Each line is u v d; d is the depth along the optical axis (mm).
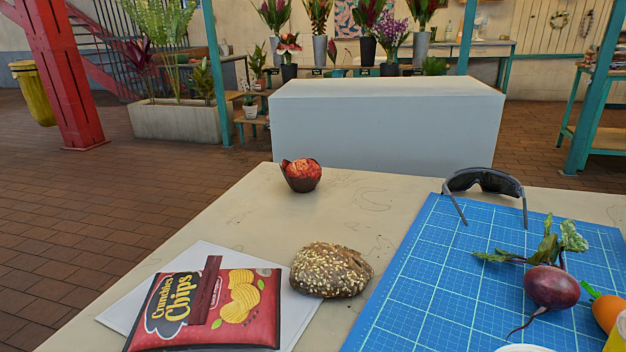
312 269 445
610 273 462
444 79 1875
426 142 1582
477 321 398
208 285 407
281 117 1644
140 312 403
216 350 379
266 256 534
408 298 436
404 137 1589
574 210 620
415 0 3276
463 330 388
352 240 564
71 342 401
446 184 663
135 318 427
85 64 6127
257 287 413
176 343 361
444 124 1535
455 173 664
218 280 417
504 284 451
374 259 517
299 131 1659
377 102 1541
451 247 528
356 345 376
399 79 1940
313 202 689
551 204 643
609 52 2358
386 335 386
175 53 4799
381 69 3354
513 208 627
